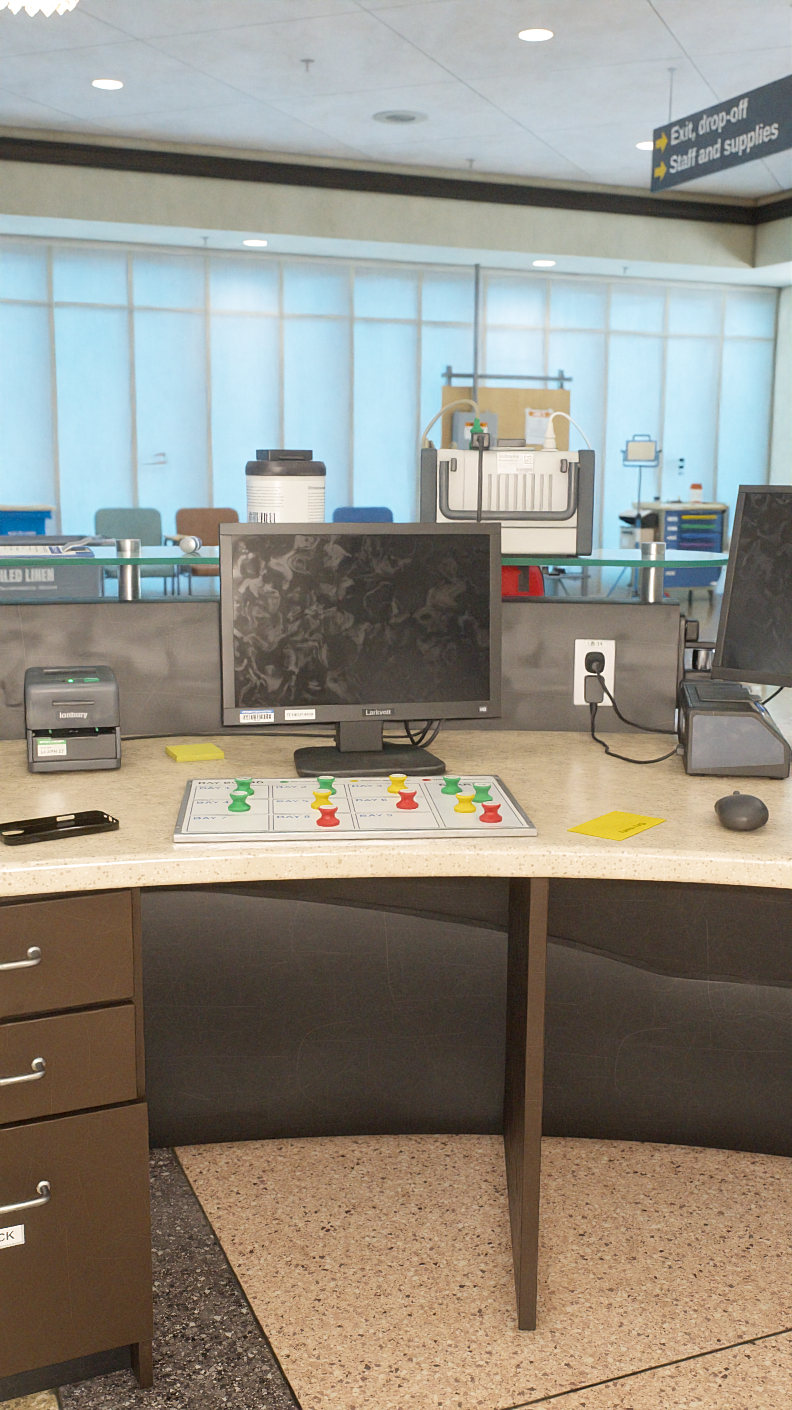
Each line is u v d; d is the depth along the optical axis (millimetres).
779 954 2387
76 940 1662
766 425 12488
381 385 11029
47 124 8835
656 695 2351
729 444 12371
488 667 2115
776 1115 2436
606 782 2000
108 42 7087
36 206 9046
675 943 2421
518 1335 1939
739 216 11025
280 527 2022
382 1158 2429
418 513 11330
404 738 2306
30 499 10140
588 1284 2061
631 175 10241
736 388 12302
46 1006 1660
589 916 2432
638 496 11049
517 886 2151
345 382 10909
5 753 2162
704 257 11013
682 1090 2465
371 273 10842
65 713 2008
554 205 10417
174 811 1814
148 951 2390
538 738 2316
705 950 2414
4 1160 1669
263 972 2434
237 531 2009
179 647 2309
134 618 2285
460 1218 2238
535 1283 1936
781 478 12422
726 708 2036
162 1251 2138
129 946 1692
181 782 1978
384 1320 1971
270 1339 1926
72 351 10079
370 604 2066
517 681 2367
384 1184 2342
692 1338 1936
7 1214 1681
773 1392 1825
